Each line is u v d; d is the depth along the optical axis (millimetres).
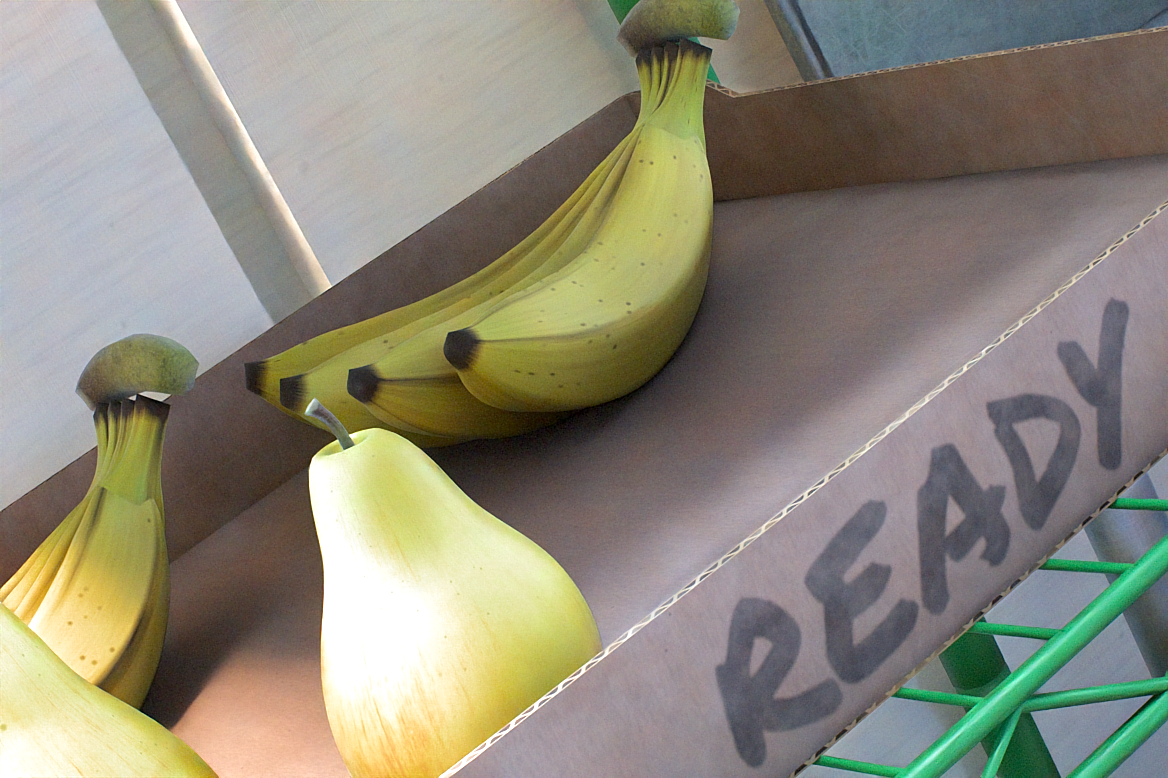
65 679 575
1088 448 612
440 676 584
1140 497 1111
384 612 589
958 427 590
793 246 913
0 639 567
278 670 776
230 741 742
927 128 898
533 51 1073
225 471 938
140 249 987
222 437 938
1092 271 610
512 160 1067
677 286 848
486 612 588
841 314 825
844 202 932
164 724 780
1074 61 825
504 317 796
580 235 869
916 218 876
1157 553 585
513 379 792
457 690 584
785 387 789
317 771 693
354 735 597
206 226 1000
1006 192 855
